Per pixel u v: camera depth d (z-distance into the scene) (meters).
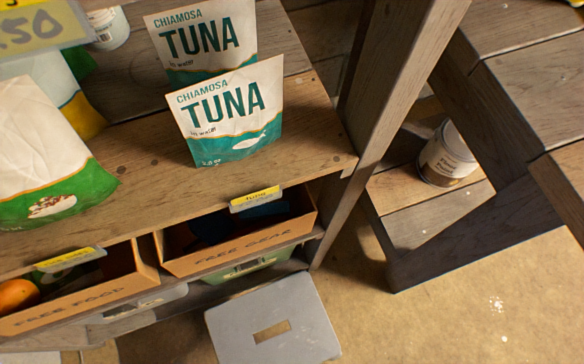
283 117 0.500
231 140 0.424
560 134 0.431
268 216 0.716
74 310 0.685
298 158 0.476
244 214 0.724
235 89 0.370
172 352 1.139
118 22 0.518
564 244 1.311
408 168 1.213
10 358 0.880
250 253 0.767
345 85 1.065
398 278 1.134
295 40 0.555
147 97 0.507
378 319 1.195
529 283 1.253
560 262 1.285
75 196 0.397
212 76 0.462
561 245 1.309
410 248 1.107
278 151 0.480
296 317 0.974
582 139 0.444
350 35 1.011
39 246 0.422
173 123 0.492
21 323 0.638
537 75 0.465
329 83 1.181
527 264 1.279
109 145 0.476
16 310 0.628
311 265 1.139
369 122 0.421
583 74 0.468
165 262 0.627
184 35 0.406
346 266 1.260
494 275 1.261
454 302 1.222
